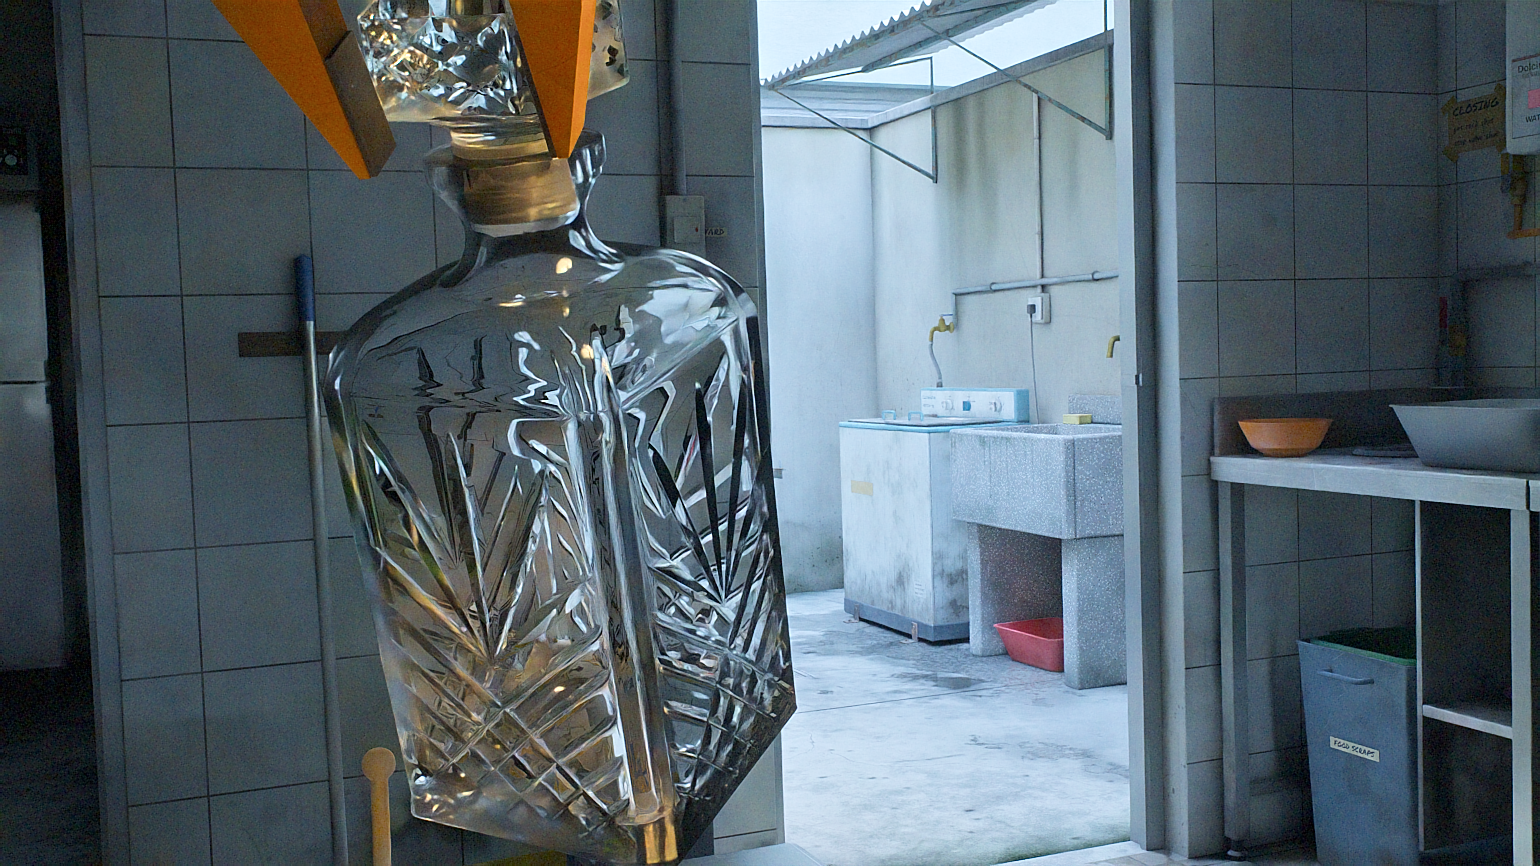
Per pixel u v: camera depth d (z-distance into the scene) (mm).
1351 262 3272
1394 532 3346
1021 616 5359
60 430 5424
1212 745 3182
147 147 2369
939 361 6452
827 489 6948
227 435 2429
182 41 2382
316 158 2464
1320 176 3231
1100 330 5348
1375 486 2705
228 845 2454
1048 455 4745
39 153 5133
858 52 5422
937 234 6411
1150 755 3222
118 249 2359
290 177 2450
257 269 2437
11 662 5036
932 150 6374
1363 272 3285
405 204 2520
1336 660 3000
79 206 2344
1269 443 3004
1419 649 2694
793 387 6865
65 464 5609
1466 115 3272
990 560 5303
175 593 2409
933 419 5753
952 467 5321
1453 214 3320
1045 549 5386
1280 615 3236
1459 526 2712
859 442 6015
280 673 2474
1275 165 3186
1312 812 3289
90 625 2417
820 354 6909
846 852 3280
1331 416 3224
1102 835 3338
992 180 5975
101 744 2430
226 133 2412
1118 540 4783
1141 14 3142
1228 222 3146
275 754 2476
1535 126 2913
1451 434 2622
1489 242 3236
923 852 3264
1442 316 3281
